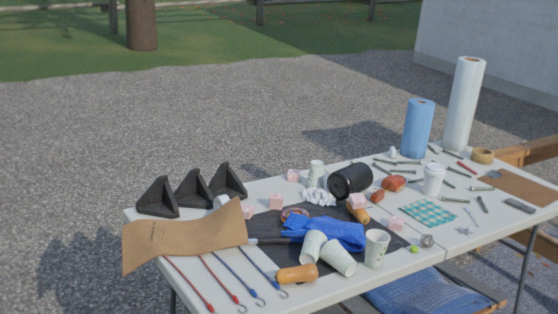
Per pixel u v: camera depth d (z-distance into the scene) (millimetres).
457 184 2426
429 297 2547
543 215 2246
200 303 1557
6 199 3454
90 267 2895
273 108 5485
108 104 5191
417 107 2543
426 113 2548
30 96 5212
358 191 2193
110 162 4060
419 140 2603
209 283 1643
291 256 1807
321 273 1735
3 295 2640
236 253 1798
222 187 2159
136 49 7151
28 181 3691
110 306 2632
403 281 2682
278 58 7379
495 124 5609
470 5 6893
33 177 3749
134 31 7068
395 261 1833
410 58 8088
